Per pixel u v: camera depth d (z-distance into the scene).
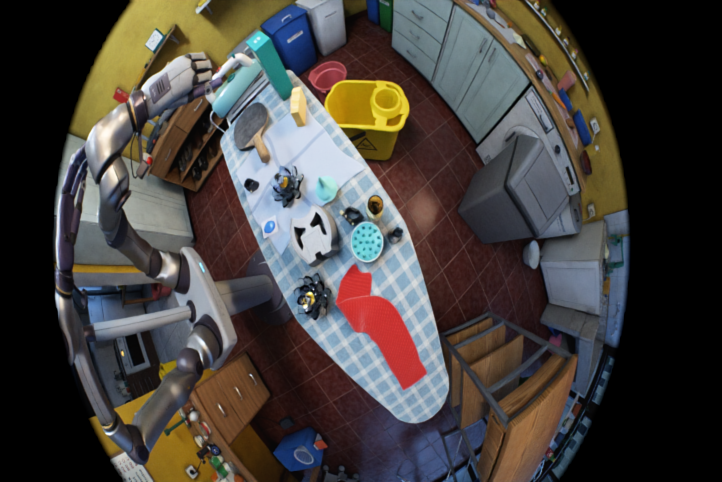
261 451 1.208
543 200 0.468
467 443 0.580
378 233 0.409
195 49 0.733
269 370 1.403
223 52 0.972
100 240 0.421
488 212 0.878
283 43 1.073
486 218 0.934
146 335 1.697
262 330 1.426
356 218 0.433
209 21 0.625
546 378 0.289
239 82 0.504
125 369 0.903
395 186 1.311
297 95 0.435
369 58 1.391
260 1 0.775
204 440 0.674
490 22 0.366
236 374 1.140
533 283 1.049
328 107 0.995
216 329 0.574
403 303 0.433
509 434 0.250
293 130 0.499
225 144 0.545
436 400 0.401
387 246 0.445
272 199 0.498
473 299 1.174
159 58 0.490
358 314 0.427
